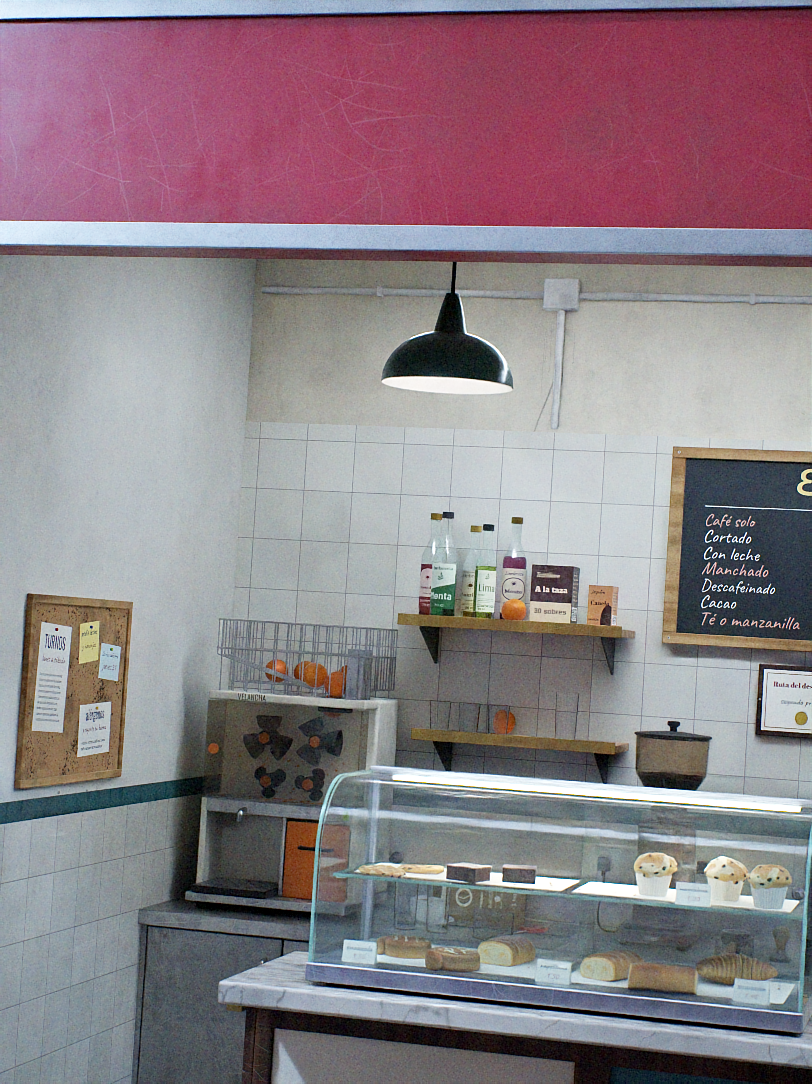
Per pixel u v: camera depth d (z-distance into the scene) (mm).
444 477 6400
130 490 5733
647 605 6222
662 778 5913
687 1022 3583
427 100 3766
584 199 3684
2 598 5025
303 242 3798
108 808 5684
